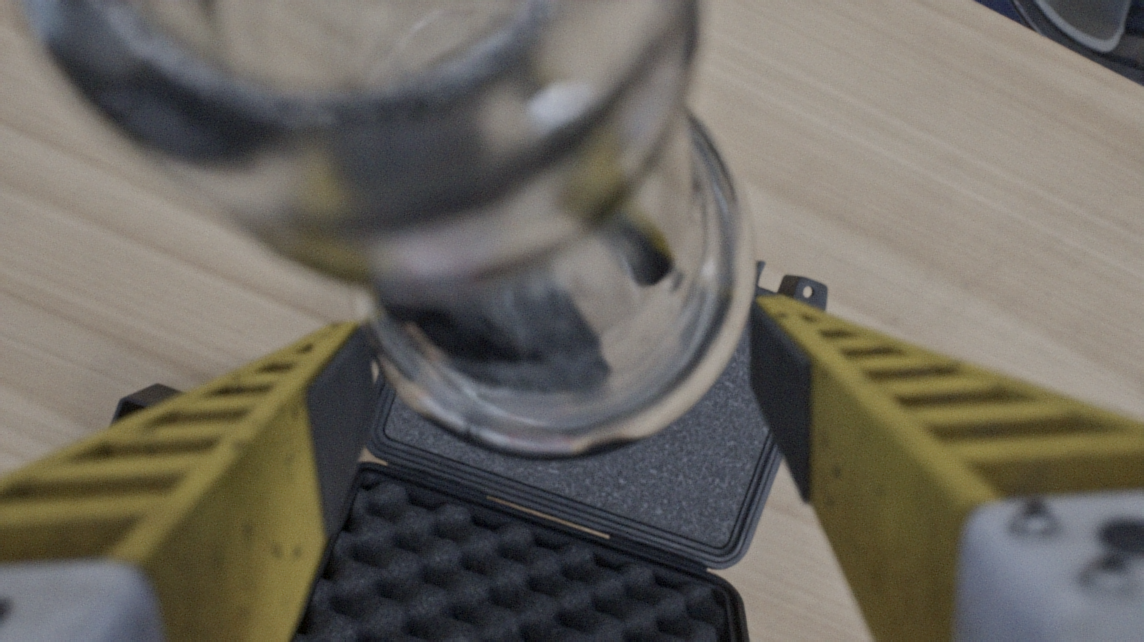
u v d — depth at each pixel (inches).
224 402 3.82
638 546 19.27
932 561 2.80
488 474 19.07
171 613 2.60
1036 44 22.62
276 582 3.50
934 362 3.86
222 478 3.04
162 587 2.56
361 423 4.84
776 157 22.14
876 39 22.21
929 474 2.79
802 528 22.79
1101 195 23.04
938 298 22.78
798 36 22.01
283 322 21.21
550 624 16.75
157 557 2.54
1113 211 23.10
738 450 19.62
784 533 22.75
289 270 21.15
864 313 22.61
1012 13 49.91
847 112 22.25
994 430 3.21
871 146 22.36
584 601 17.44
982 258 22.83
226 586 3.01
